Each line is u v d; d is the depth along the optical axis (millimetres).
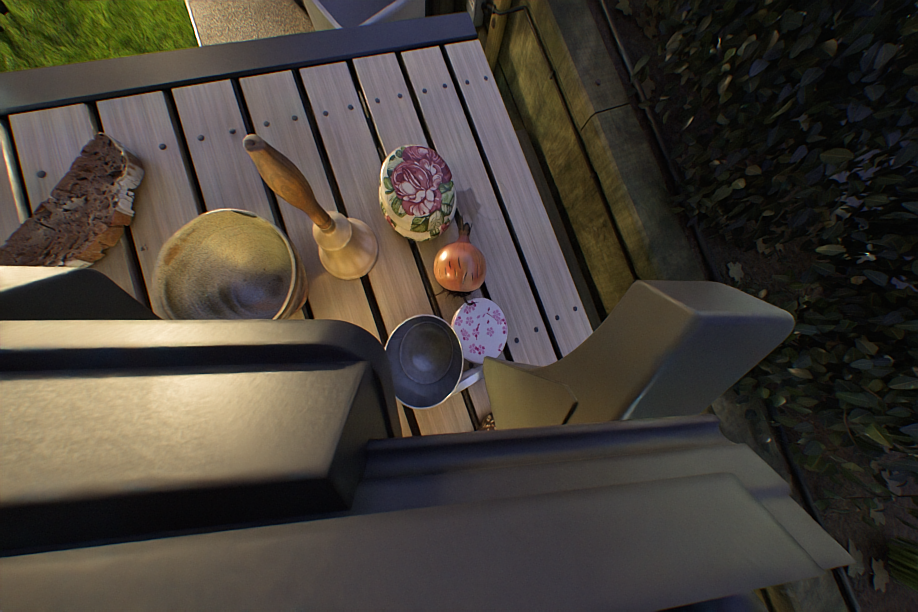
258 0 1071
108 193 232
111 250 239
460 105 346
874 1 276
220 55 286
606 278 663
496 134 353
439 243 311
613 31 570
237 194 270
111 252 239
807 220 377
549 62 607
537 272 335
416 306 294
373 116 316
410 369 280
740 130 426
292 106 296
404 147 256
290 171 151
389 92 326
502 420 102
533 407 70
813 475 523
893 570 510
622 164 516
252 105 286
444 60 354
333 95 309
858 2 282
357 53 324
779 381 414
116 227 237
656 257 499
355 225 263
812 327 368
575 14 551
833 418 385
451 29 361
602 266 662
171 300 191
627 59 561
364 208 298
